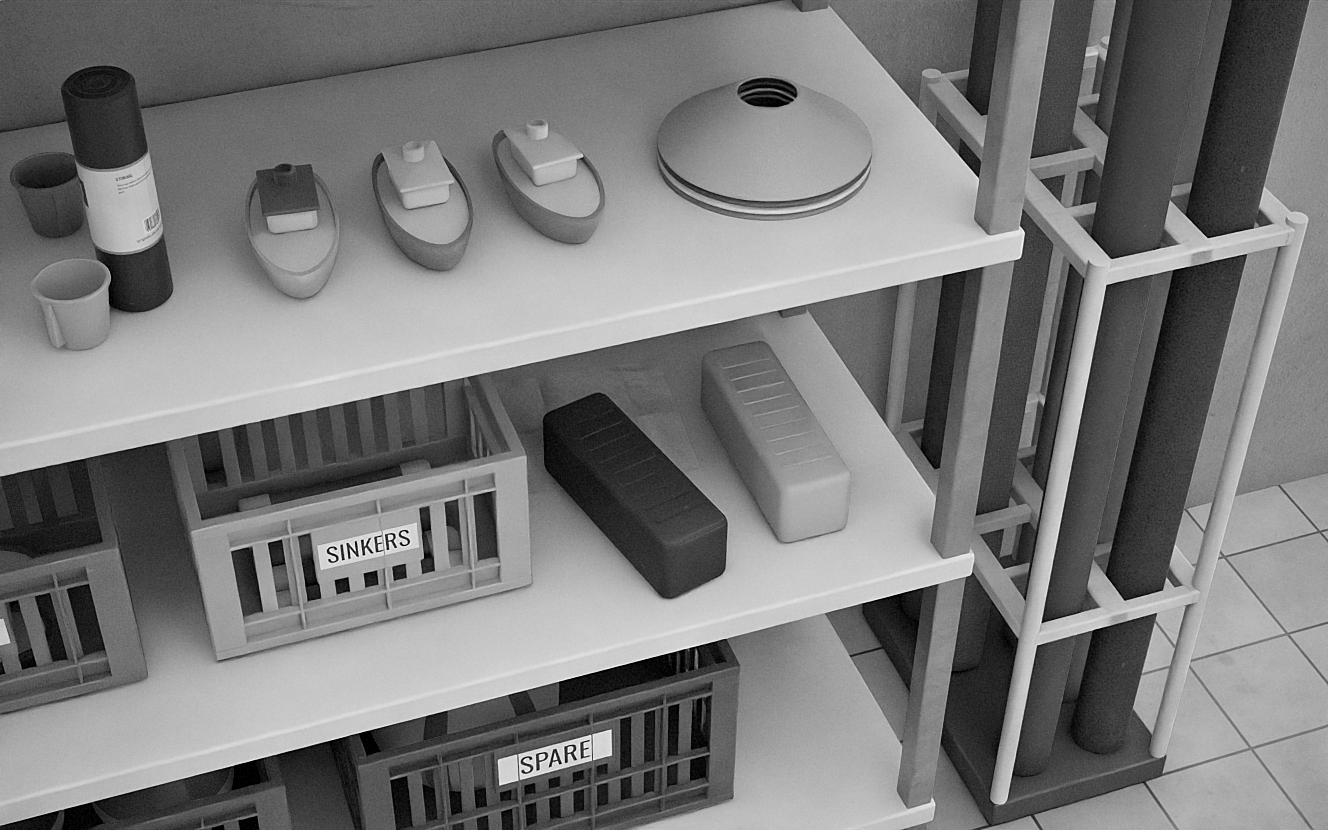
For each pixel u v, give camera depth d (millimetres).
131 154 1486
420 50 1879
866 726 2244
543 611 1852
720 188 1672
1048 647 2169
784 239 1657
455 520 1927
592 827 2102
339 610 1816
